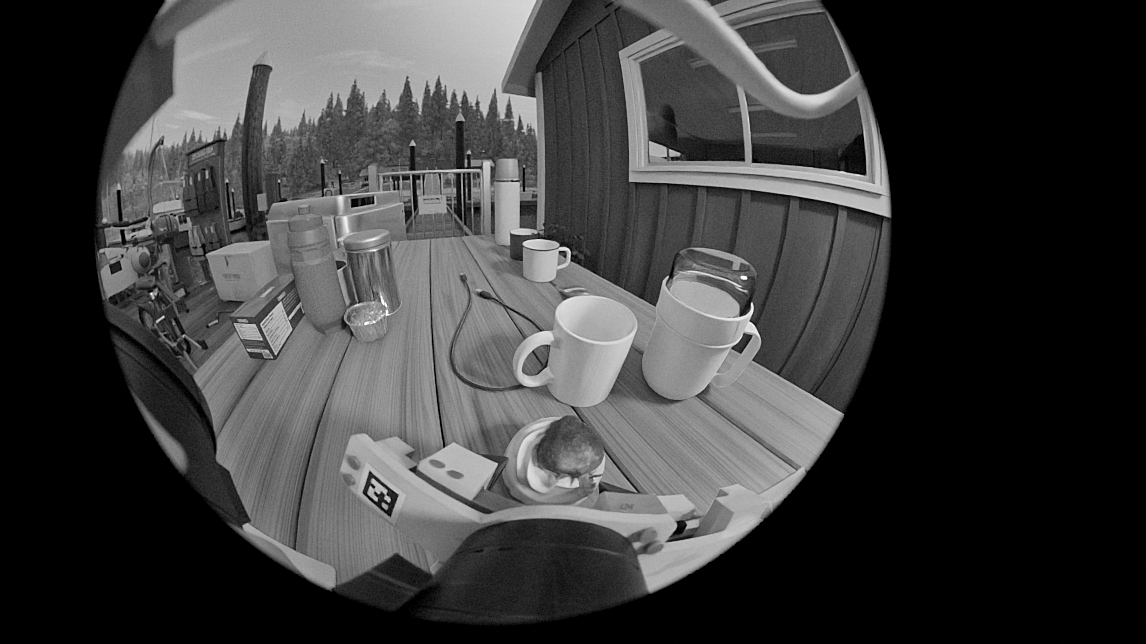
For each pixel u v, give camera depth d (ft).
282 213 2.487
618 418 0.429
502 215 2.396
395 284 1.113
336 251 2.185
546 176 7.702
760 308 1.387
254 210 5.466
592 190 5.384
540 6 4.187
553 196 7.367
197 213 3.122
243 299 3.673
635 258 4.097
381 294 1.011
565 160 6.437
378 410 0.478
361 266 0.940
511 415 0.509
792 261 0.962
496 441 0.417
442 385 0.630
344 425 0.383
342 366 0.632
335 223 2.587
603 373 0.464
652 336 0.553
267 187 3.613
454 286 1.452
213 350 1.600
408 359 0.746
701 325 0.350
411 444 0.382
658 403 0.430
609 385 0.489
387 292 1.041
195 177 2.922
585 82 4.860
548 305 1.181
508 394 0.596
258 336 0.485
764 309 1.296
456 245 2.505
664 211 3.268
